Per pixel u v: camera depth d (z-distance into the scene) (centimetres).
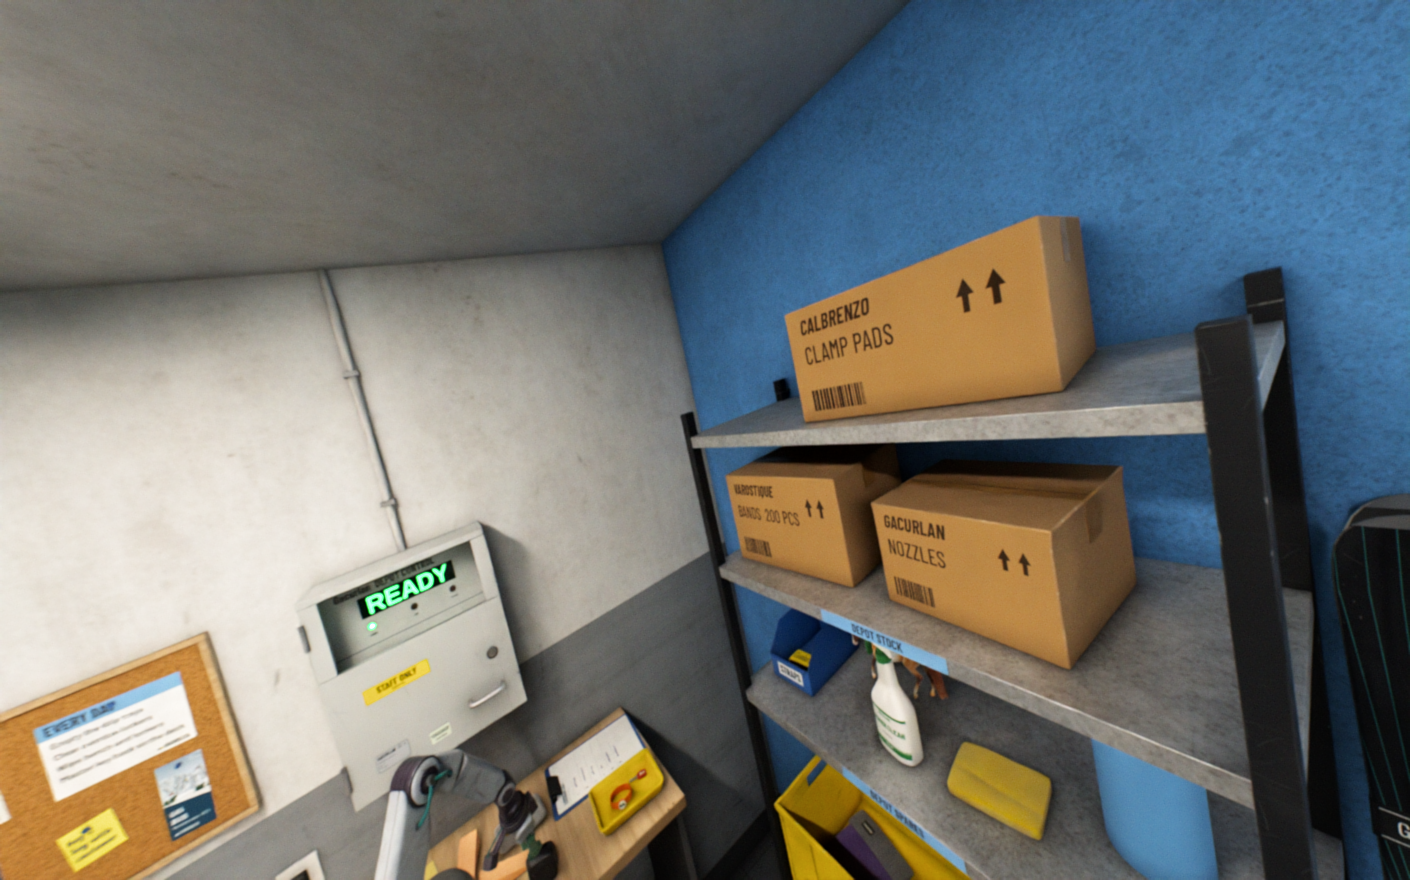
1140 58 65.8
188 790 105.3
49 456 98.0
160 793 103.0
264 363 117.3
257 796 111.7
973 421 56.3
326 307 124.9
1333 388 58.6
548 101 85.4
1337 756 65.5
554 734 153.6
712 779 189.3
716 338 169.6
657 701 176.5
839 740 101.3
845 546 92.1
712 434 112.2
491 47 70.1
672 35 78.6
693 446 118.9
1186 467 71.2
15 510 95.3
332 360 125.0
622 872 164.9
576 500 162.0
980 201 86.4
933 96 89.2
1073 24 70.8
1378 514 56.9
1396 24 50.4
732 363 164.7
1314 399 60.0
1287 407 59.1
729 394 170.8
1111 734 51.6
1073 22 70.7
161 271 103.8
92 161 70.3
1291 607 59.6
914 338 67.6
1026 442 89.1
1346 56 53.1
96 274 98.3
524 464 152.4
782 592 99.7
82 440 100.5
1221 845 66.9
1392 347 54.7
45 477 97.5
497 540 146.4
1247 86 58.9
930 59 88.3
